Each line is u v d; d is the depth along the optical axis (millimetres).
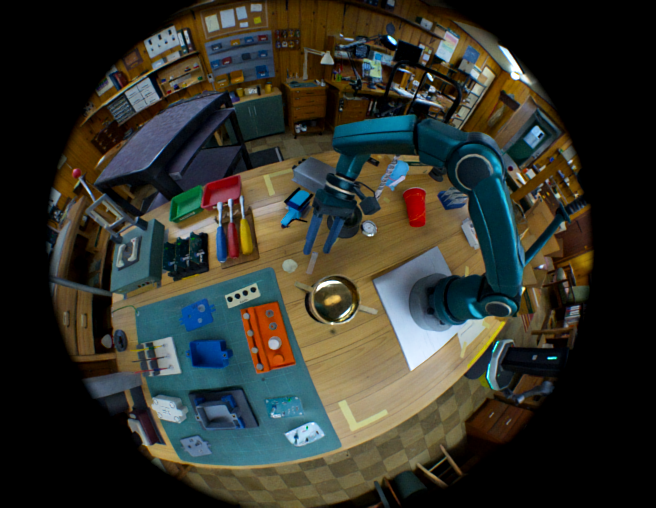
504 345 805
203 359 271
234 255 341
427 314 296
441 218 476
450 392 874
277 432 219
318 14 756
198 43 664
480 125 2543
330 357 306
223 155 862
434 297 281
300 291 361
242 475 476
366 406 258
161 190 399
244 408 231
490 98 1846
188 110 475
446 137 102
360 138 173
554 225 151
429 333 321
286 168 510
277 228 419
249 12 563
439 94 1821
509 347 766
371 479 514
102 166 830
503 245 110
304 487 474
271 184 477
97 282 575
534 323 1076
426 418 786
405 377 286
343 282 270
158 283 328
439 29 730
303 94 1402
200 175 789
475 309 194
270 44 1003
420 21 705
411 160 469
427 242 433
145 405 174
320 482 512
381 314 348
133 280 272
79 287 162
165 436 146
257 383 268
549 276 1427
